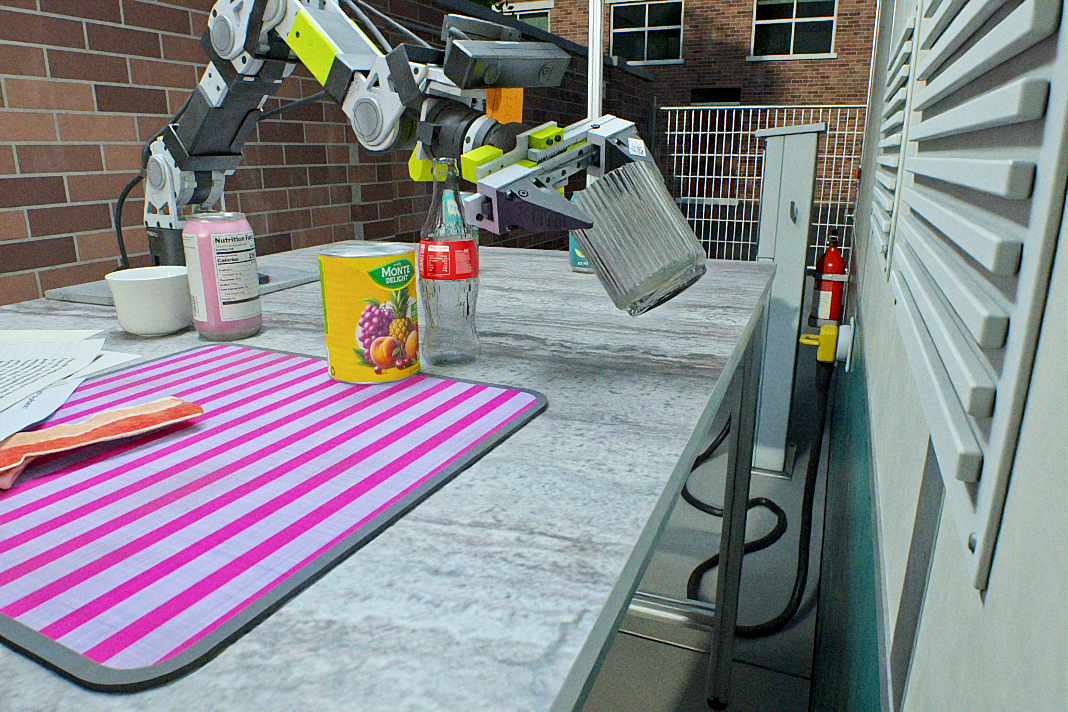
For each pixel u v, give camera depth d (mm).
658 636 1634
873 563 574
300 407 501
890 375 640
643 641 1617
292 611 282
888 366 670
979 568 224
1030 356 203
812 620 1685
